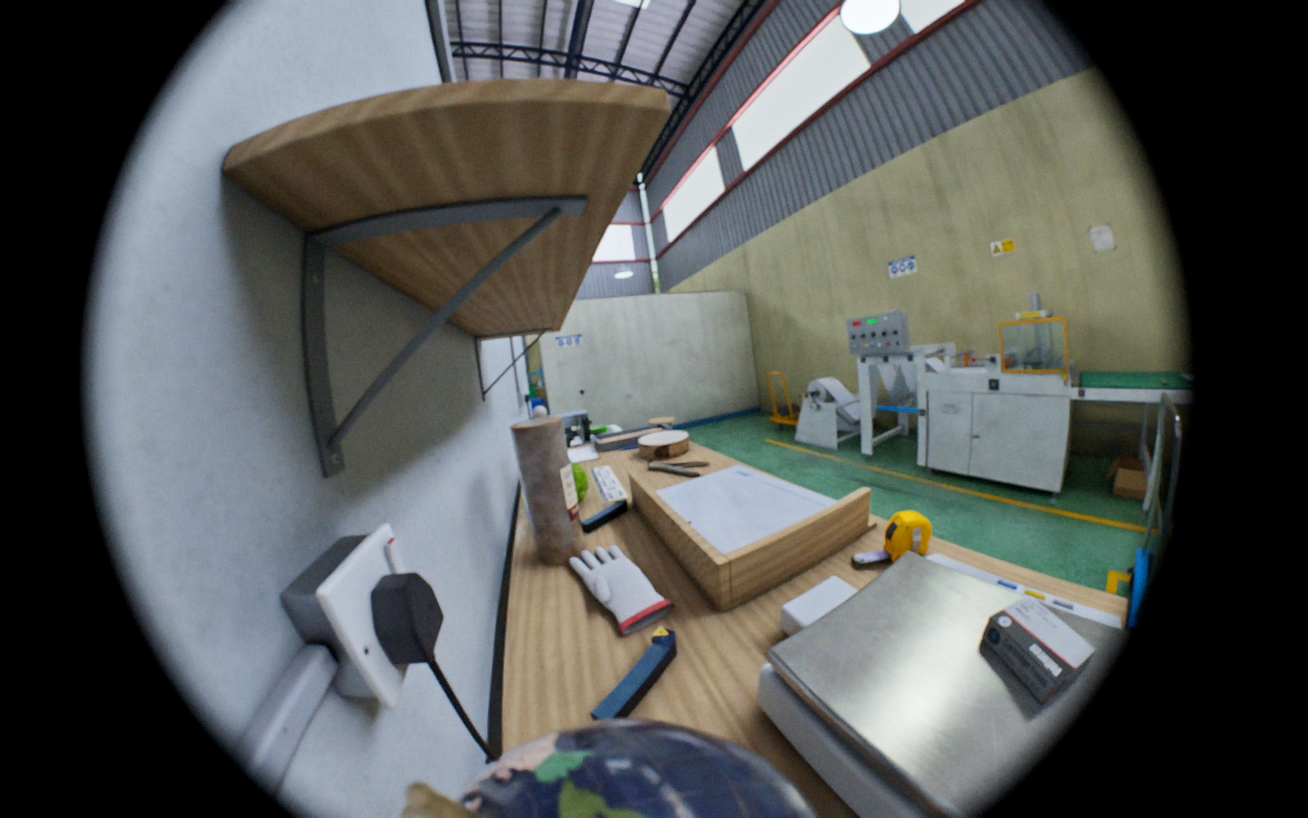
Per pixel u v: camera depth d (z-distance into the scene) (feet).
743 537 1.789
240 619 0.181
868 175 9.935
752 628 1.143
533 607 1.450
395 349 0.999
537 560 1.920
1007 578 0.791
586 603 1.470
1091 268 3.367
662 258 31.545
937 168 7.225
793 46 10.917
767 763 0.221
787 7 9.905
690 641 1.137
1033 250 5.011
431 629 0.455
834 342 13.583
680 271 28.296
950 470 6.211
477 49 15.686
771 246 16.433
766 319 18.000
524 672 1.011
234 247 0.279
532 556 1.972
